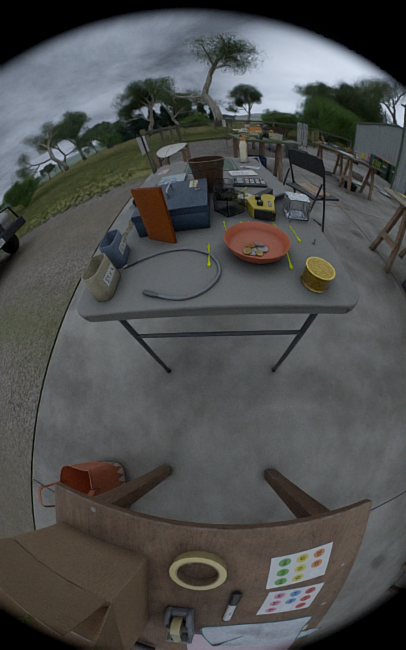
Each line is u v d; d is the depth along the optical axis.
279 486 0.520
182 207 0.471
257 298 0.384
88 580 0.086
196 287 0.426
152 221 0.477
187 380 1.089
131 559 0.174
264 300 0.379
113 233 0.496
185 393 1.056
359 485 0.570
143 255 0.522
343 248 1.355
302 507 0.304
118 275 0.483
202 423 0.963
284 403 0.924
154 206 0.421
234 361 1.089
